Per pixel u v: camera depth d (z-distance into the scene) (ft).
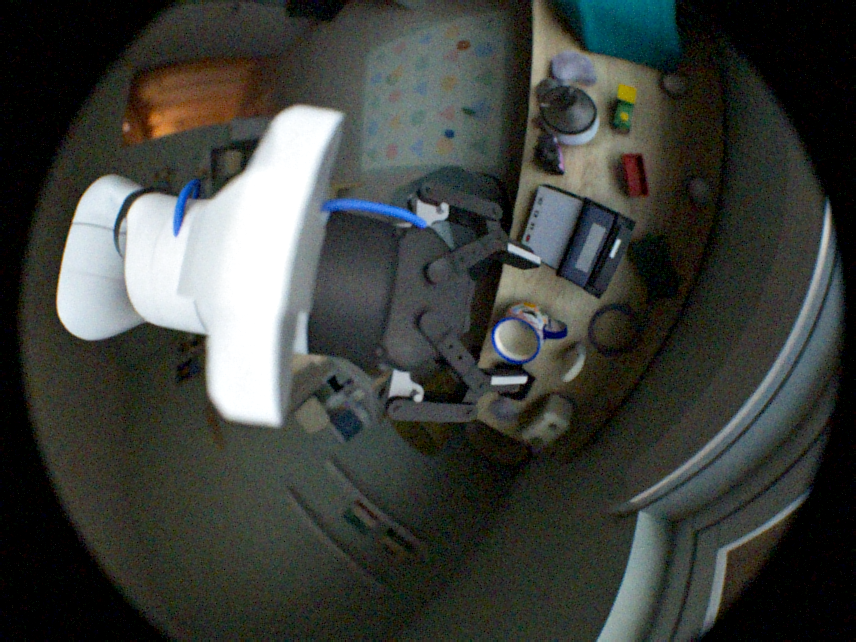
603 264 0.861
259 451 3.785
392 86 2.964
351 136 4.104
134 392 3.329
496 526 2.557
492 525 2.796
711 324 0.560
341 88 3.554
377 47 2.533
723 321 0.469
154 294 0.165
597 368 1.341
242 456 3.540
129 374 3.682
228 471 3.118
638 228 0.876
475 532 3.081
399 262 0.381
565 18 0.372
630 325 1.103
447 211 0.437
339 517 3.084
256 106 6.247
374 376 6.279
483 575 1.447
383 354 0.383
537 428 1.523
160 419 3.235
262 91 5.496
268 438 4.120
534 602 0.561
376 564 2.438
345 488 3.581
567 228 0.964
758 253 0.234
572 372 1.173
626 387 1.233
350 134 4.092
